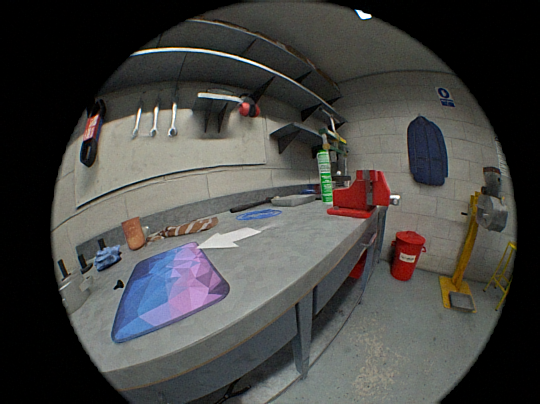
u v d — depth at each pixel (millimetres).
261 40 289
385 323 709
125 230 225
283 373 432
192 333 72
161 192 468
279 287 127
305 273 146
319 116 1134
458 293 494
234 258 193
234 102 494
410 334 518
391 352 470
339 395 326
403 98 636
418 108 576
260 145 793
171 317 81
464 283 540
